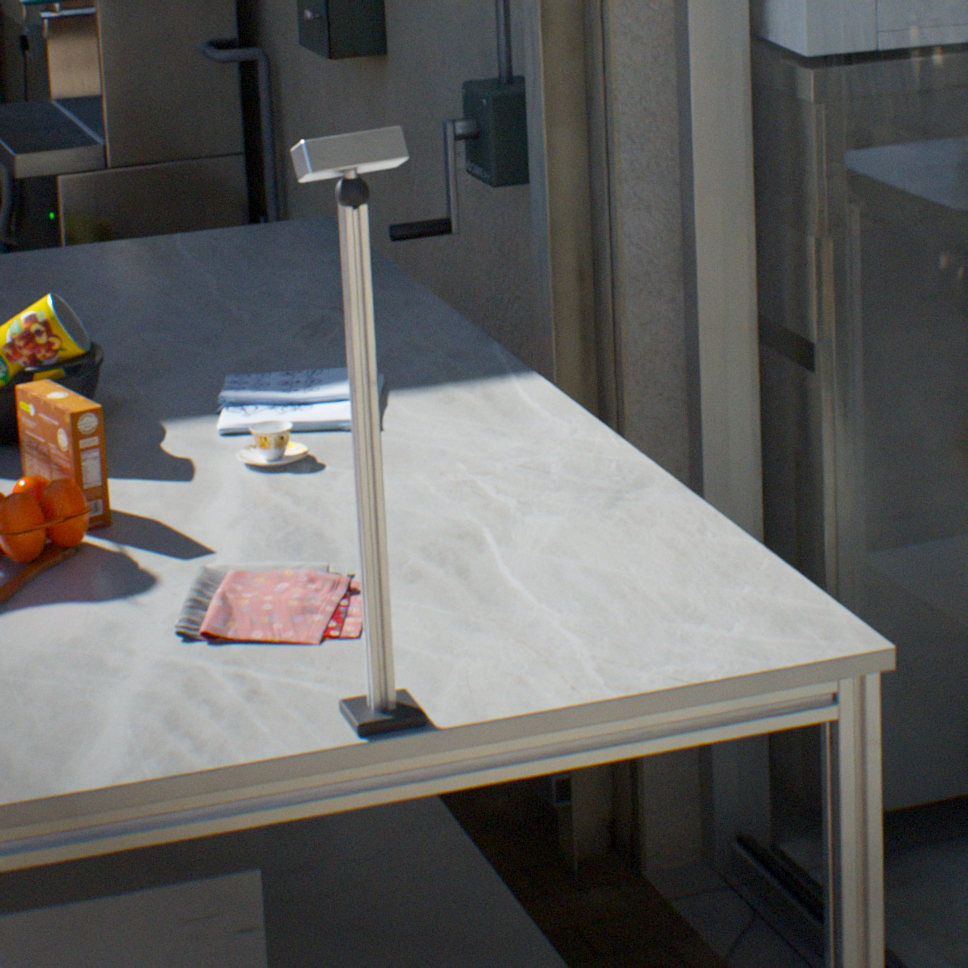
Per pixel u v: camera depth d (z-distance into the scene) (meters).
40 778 2.256
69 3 5.666
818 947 3.761
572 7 3.861
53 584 2.701
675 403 3.927
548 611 2.575
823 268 3.803
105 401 3.306
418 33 4.610
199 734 2.331
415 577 2.678
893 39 3.778
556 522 2.815
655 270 3.882
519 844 4.147
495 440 3.091
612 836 4.102
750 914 3.894
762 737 4.010
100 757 2.293
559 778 3.991
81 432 2.829
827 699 2.459
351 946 3.369
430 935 3.389
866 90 3.762
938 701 3.966
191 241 4.095
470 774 2.349
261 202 5.739
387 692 2.334
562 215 3.908
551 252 3.911
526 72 3.852
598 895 3.972
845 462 3.847
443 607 2.597
